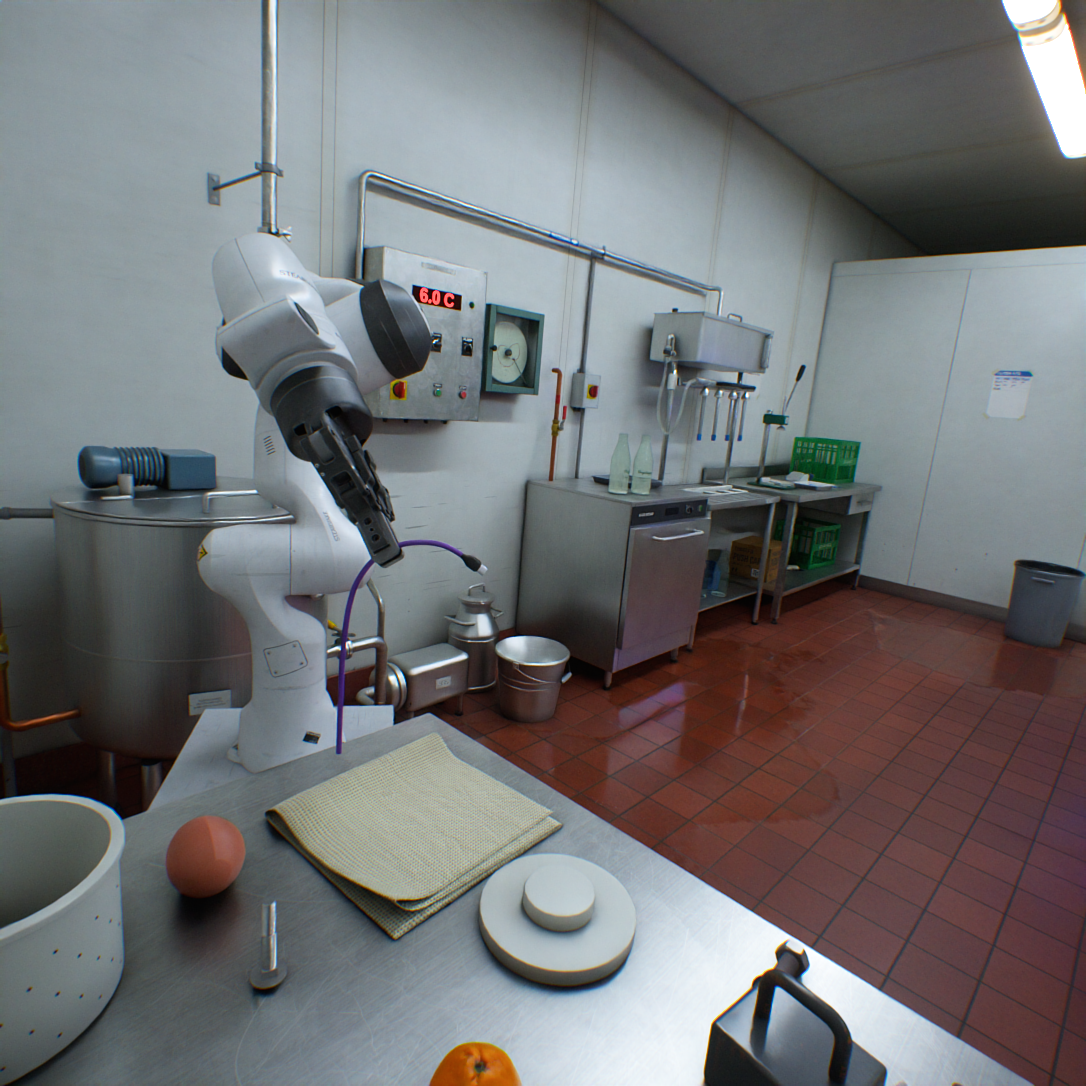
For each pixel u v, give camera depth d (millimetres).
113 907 453
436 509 2804
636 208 3342
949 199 4977
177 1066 418
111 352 1864
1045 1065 1366
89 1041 428
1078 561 4246
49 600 1873
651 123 3297
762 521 5110
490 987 492
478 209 2588
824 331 5186
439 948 523
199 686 1512
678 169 3521
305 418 536
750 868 1881
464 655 2567
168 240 1910
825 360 5200
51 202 1707
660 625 3042
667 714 2775
